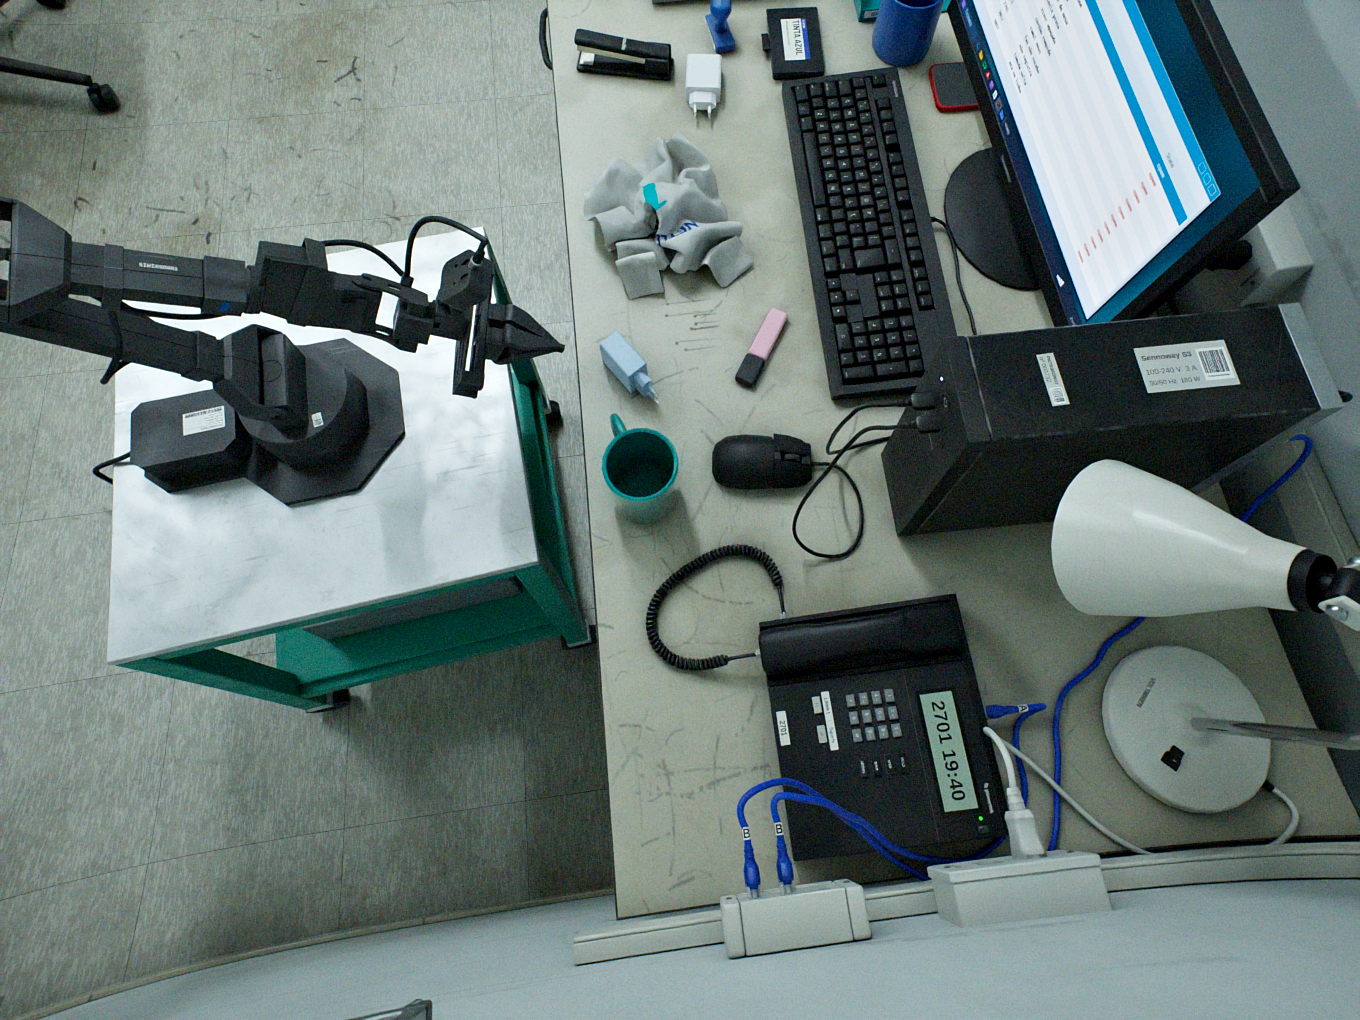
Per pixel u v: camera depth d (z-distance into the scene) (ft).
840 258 3.673
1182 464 2.824
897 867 2.901
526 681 5.450
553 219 6.731
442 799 5.204
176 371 3.127
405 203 6.776
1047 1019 1.442
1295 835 2.955
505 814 5.174
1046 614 3.209
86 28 7.377
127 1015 3.675
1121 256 2.929
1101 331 2.572
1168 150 2.695
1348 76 2.882
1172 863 2.668
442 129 7.041
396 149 6.965
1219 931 2.003
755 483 3.324
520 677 5.459
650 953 2.591
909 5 4.166
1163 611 2.252
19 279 2.529
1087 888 2.354
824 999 1.732
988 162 3.921
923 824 2.811
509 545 3.593
